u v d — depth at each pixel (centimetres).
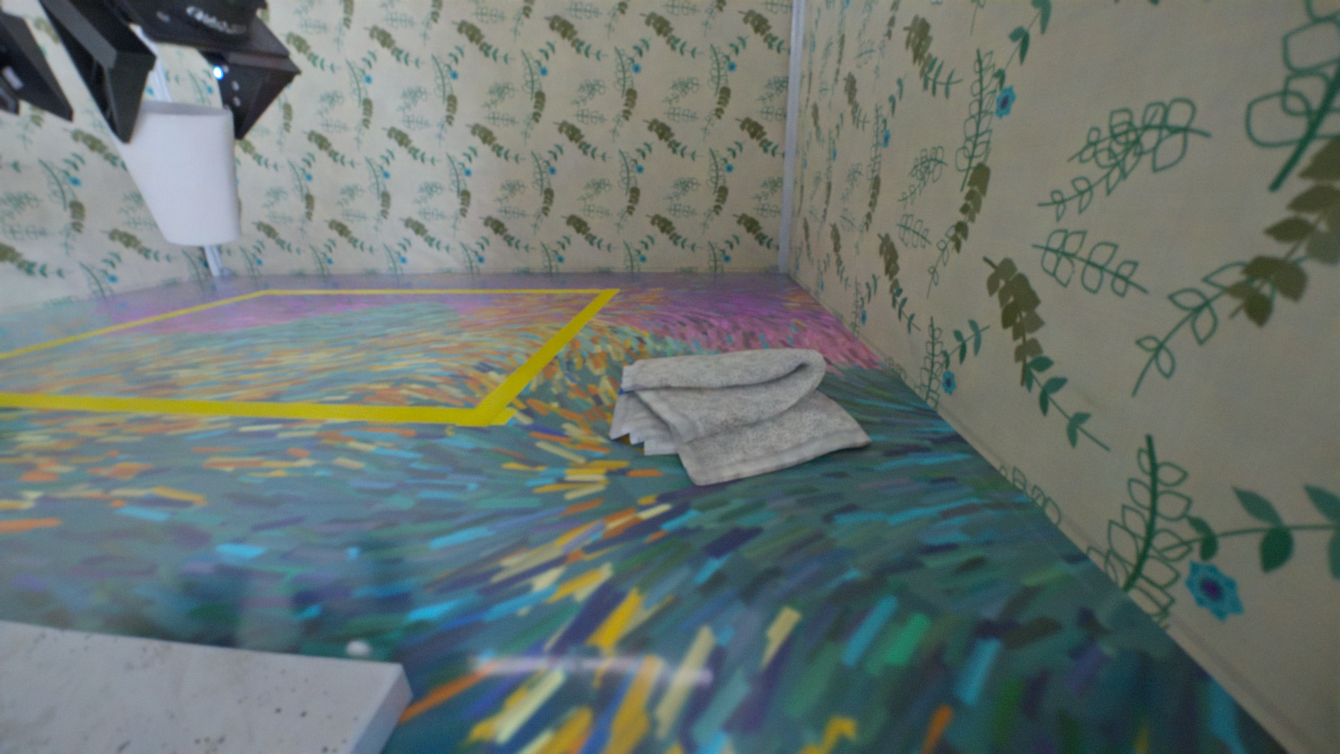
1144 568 17.9
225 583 19.4
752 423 30.8
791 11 84.0
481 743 13.7
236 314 67.7
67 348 52.1
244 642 16.7
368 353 49.6
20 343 54.2
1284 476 13.3
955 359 32.6
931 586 19.4
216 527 22.8
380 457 29.4
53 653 14.1
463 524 23.4
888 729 14.0
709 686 15.5
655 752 13.5
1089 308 21.0
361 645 16.8
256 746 11.9
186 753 11.6
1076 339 21.7
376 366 45.7
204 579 19.5
